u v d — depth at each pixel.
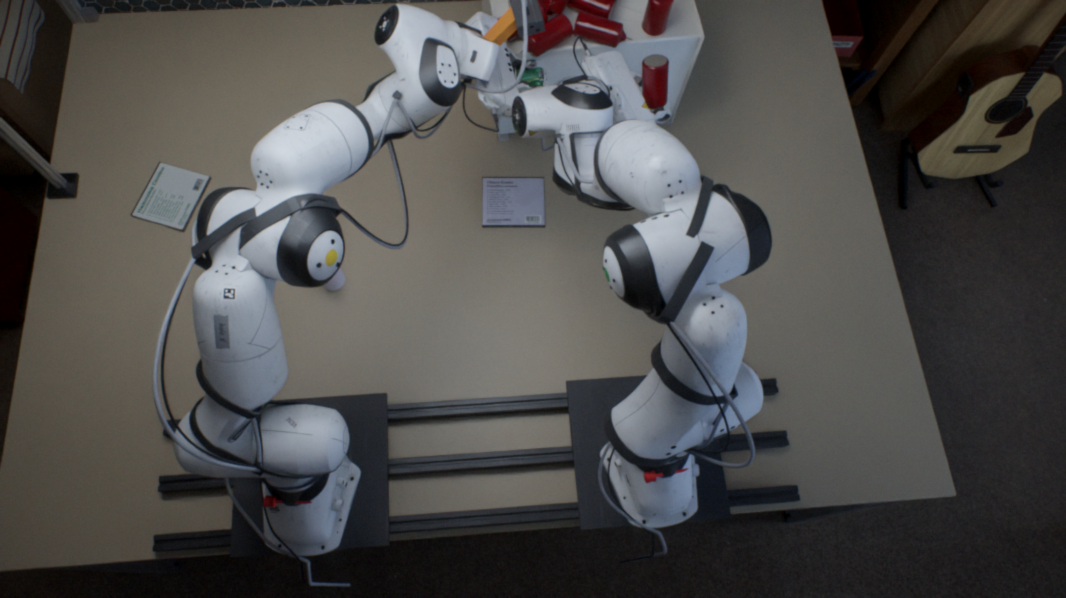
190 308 1.629
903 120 2.761
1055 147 2.830
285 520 1.369
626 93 1.426
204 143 1.775
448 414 1.538
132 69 1.841
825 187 1.794
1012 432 2.434
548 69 1.592
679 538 2.279
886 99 2.770
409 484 1.515
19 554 1.442
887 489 1.546
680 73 1.672
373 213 1.726
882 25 2.784
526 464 1.510
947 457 2.397
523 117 1.293
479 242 1.710
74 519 1.468
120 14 1.897
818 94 1.889
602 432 1.530
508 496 1.513
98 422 1.536
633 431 1.146
